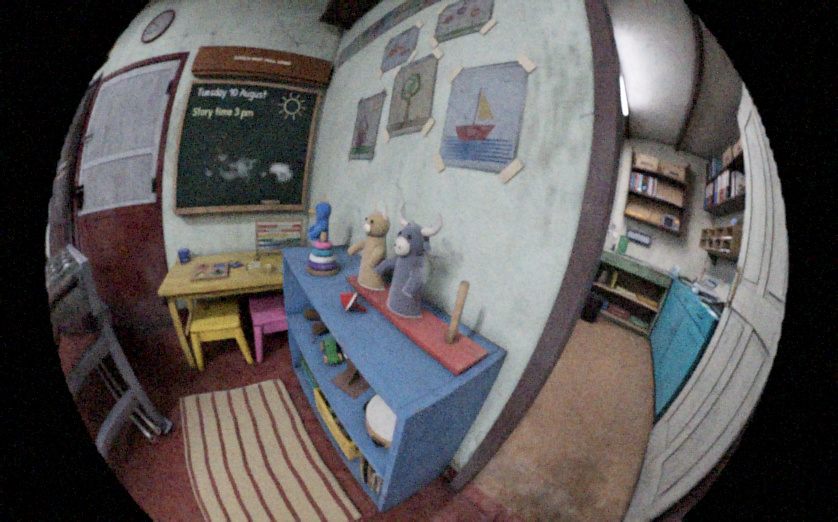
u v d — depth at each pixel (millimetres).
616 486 450
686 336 849
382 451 470
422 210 658
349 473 637
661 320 1585
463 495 593
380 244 622
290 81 1051
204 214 1041
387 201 783
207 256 1080
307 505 449
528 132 402
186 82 635
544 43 317
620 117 301
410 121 661
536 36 324
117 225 588
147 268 823
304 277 669
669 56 454
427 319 540
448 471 647
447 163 570
